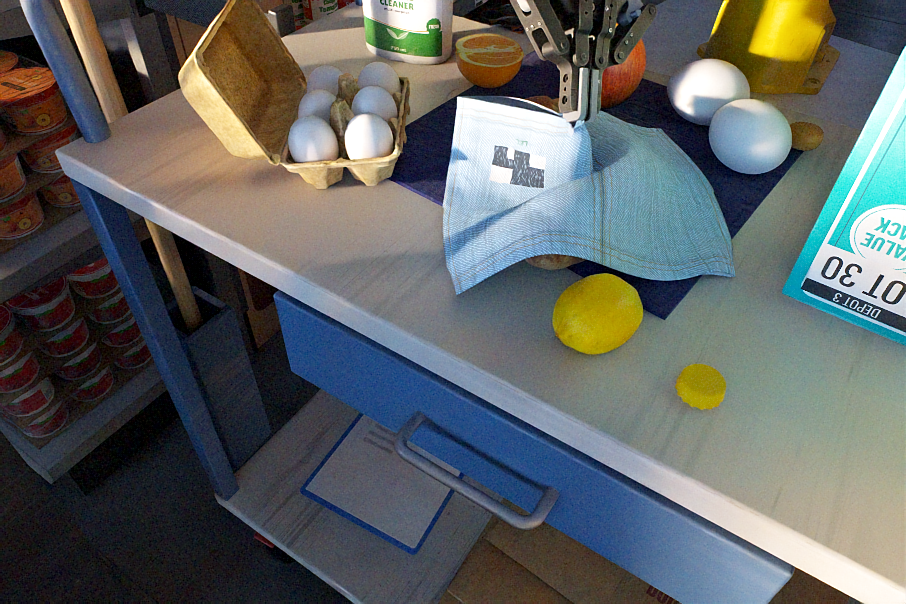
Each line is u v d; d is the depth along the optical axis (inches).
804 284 19.81
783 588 39.48
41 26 23.02
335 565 40.77
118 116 28.97
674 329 19.41
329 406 49.10
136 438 54.43
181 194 23.74
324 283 20.60
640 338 19.14
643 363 18.49
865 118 35.06
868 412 17.41
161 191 23.85
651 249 20.92
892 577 14.36
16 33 34.22
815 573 15.34
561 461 18.24
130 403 51.49
